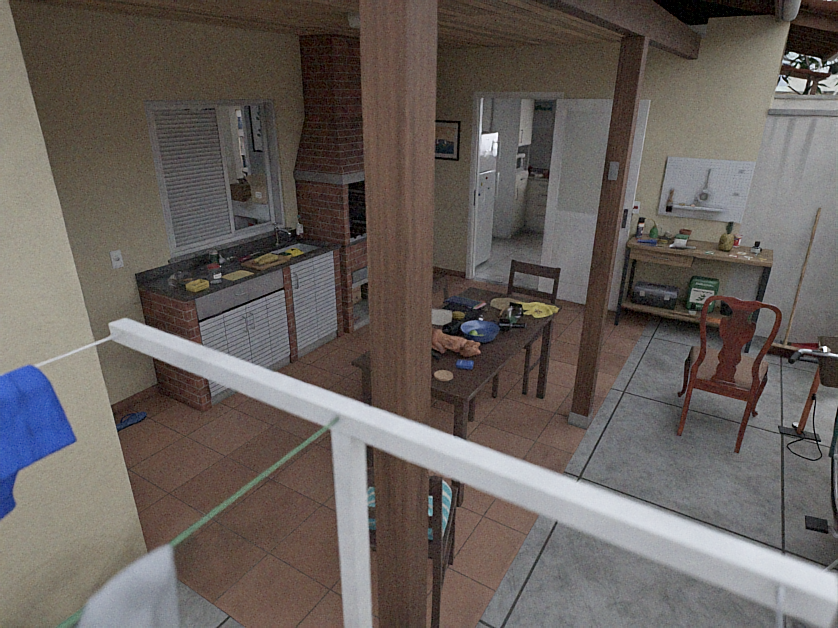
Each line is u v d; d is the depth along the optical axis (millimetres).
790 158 4600
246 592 2498
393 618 1740
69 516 2280
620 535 649
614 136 3019
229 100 4157
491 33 4322
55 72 3106
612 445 3559
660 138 5074
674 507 3028
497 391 4188
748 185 4805
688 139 4955
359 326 5276
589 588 2530
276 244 4739
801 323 4955
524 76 5549
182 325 3654
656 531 624
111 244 3591
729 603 2460
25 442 1006
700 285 5056
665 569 2634
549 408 3967
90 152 3358
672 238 5238
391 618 1746
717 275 5196
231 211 4435
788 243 4806
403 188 1184
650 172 5214
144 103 3602
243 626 2340
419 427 813
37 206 1934
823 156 4479
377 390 1435
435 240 6777
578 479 3245
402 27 1062
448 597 2479
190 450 3480
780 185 4699
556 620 2376
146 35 3500
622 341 5044
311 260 4528
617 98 2948
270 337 4304
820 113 4384
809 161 4538
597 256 3290
